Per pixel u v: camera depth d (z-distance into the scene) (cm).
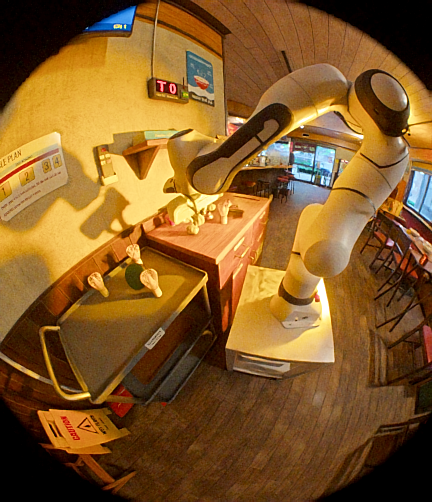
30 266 23.5
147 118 46.0
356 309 109.8
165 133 46.0
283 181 314.4
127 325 38.0
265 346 41.2
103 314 40.0
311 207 33.2
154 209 73.0
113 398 22.9
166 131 45.9
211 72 55.1
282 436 42.4
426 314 60.6
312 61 46.7
